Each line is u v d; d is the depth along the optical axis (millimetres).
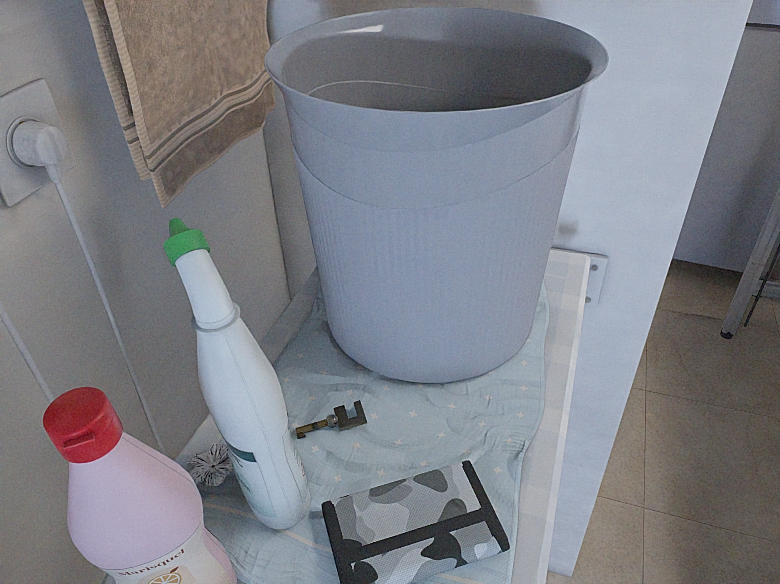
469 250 495
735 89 1766
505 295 547
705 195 1974
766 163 1847
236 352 391
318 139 470
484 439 552
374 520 476
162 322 769
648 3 657
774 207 1660
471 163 442
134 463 327
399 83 655
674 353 1903
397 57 640
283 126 897
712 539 1422
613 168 777
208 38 646
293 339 662
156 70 576
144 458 334
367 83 641
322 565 464
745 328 1984
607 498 1513
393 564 445
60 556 670
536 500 504
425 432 560
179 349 814
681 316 2038
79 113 587
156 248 732
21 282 558
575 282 731
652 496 1513
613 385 990
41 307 585
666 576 1356
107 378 691
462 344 567
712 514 1471
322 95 606
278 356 644
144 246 710
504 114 414
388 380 612
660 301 2102
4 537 592
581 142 770
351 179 471
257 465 434
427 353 572
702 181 1952
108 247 655
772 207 1683
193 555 387
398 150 436
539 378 609
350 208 490
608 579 1354
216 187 829
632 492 1523
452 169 444
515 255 519
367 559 448
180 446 859
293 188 960
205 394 414
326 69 603
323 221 529
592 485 1152
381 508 483
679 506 1490
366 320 570
